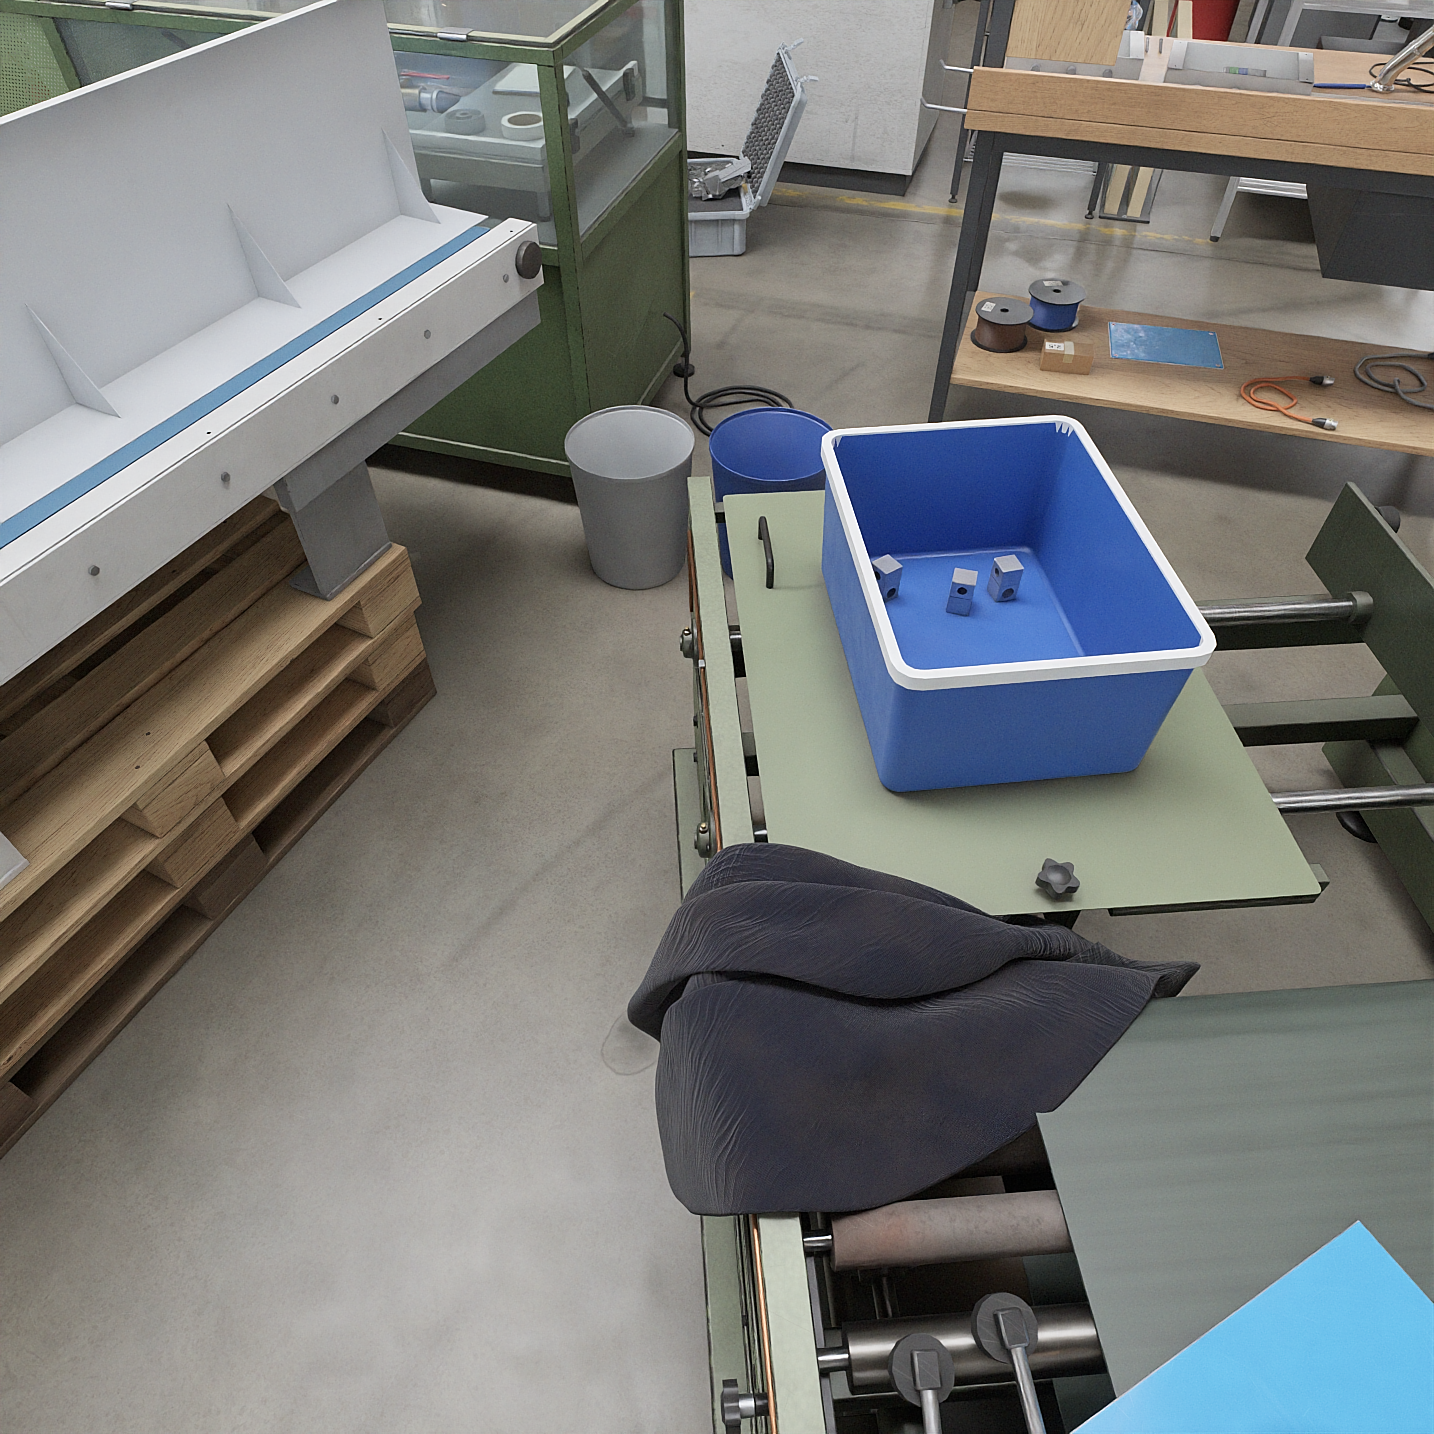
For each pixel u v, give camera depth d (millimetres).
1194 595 2512
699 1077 878
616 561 2466
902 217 3992
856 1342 757
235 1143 1646
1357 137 2102
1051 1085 875
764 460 2538
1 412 1466
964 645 1235
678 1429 1389
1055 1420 1234
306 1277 1515
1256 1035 910
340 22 1741
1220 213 3758
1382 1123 857
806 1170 813
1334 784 2119
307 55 1706
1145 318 2988
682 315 3058
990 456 1250
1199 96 2133
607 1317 1478
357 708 2051
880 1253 804
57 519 1360
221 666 1757
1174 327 2951
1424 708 1386
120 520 1389
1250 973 1835
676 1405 1407
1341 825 2050
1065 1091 873
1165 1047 902
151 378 1606
